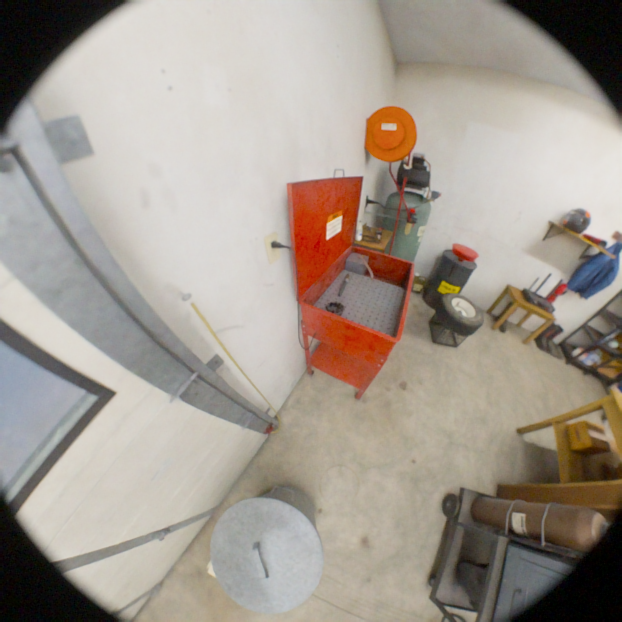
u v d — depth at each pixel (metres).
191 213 0.306
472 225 1.517
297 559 0.322
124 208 0.187
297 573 0.285
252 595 0.212
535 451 0.732
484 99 0.665
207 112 0.214
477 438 0.965
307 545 0.366
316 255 0.844
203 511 0.594
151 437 0.305
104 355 0.195
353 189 0.918
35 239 0.073
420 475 0.870
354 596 0.367
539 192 0.863
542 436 0.790
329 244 0.933
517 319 1.751
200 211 0.323
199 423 0.467
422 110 1.022
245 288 0.558
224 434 0.618
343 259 1.221
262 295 0.653
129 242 0.218
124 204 0.184
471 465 0.835
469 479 0.768
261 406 0.977
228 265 0.461
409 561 0.479
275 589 0.236
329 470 0.962
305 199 0.572
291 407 1.298
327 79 0.393
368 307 1.004
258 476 0.921
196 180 0.280
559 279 1.121
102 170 0.130
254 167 0.387
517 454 0.775
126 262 0.225
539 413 0.939
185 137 0.212
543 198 0.865
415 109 1.046
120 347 0.220
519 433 0.885
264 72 0.237
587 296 0.875
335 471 0.956
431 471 0.875
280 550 0.340
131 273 0.240
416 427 1.124
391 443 1.064
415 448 1.013
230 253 0.451
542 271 1.235
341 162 0.766
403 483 0.852
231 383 0.650
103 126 0.098
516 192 1.018
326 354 1.402
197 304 0.411
